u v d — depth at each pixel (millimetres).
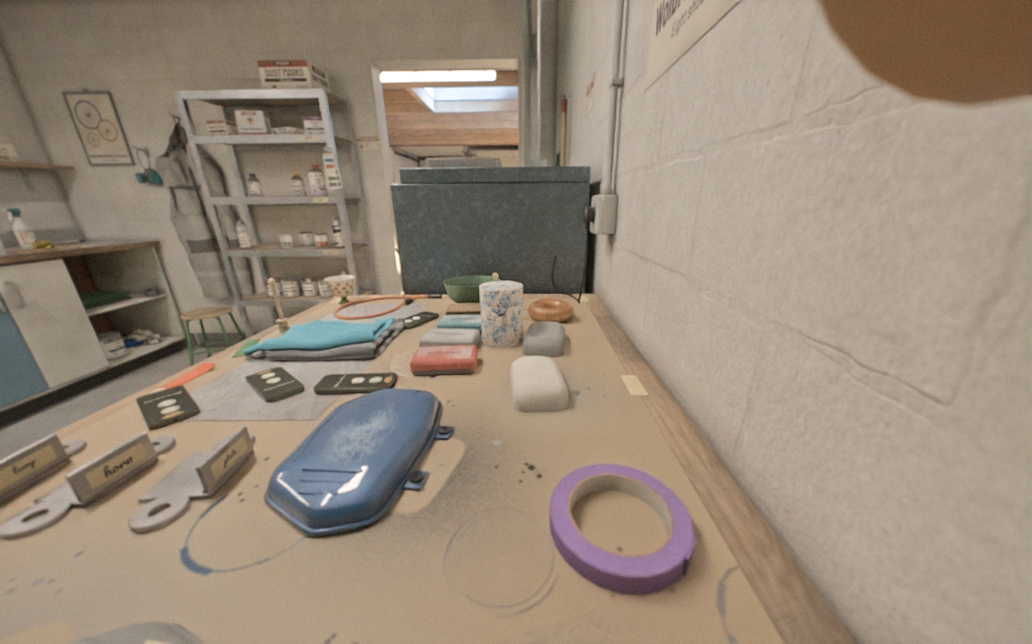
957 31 72
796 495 270
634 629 222
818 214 248
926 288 181
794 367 272
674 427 419
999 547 154
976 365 161
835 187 235
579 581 250
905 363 192
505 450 383
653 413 448
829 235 239
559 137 2242
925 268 182
